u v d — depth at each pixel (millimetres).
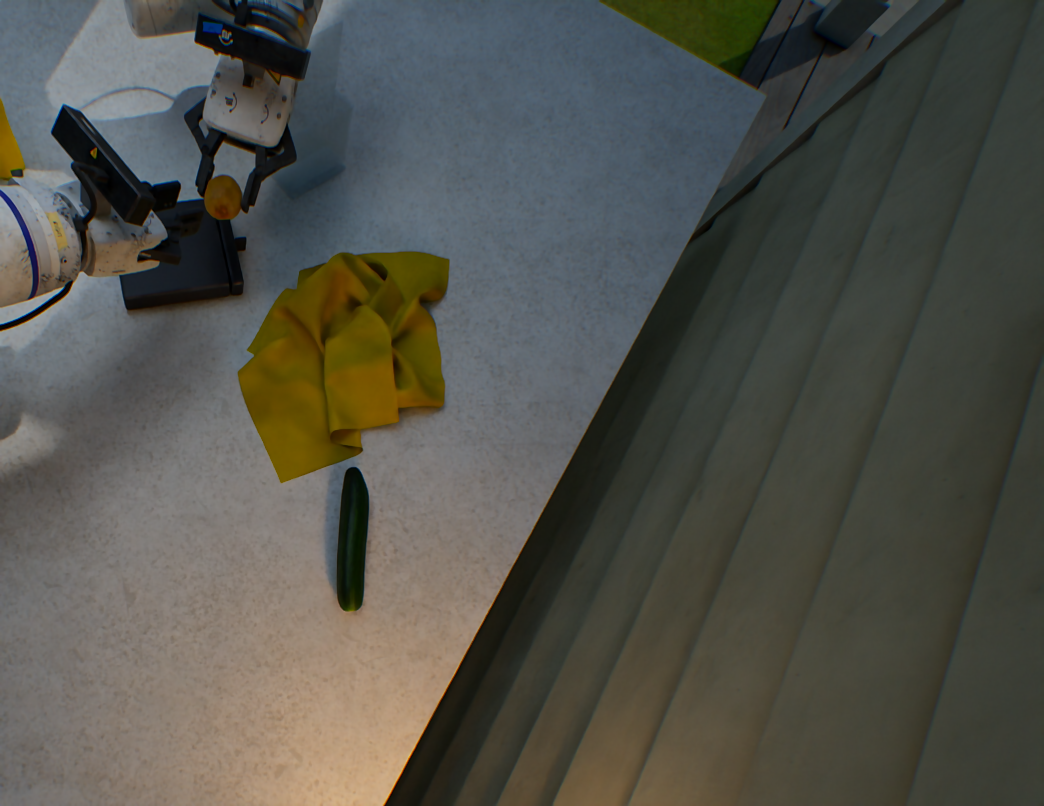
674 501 796
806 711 452
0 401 813
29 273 556
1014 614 365
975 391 482
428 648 778
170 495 800
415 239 921
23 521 777
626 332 910
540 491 840
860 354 628
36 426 808
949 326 539
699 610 633
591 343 901
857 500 518
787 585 543
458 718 1026
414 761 1097
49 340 838
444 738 1028
